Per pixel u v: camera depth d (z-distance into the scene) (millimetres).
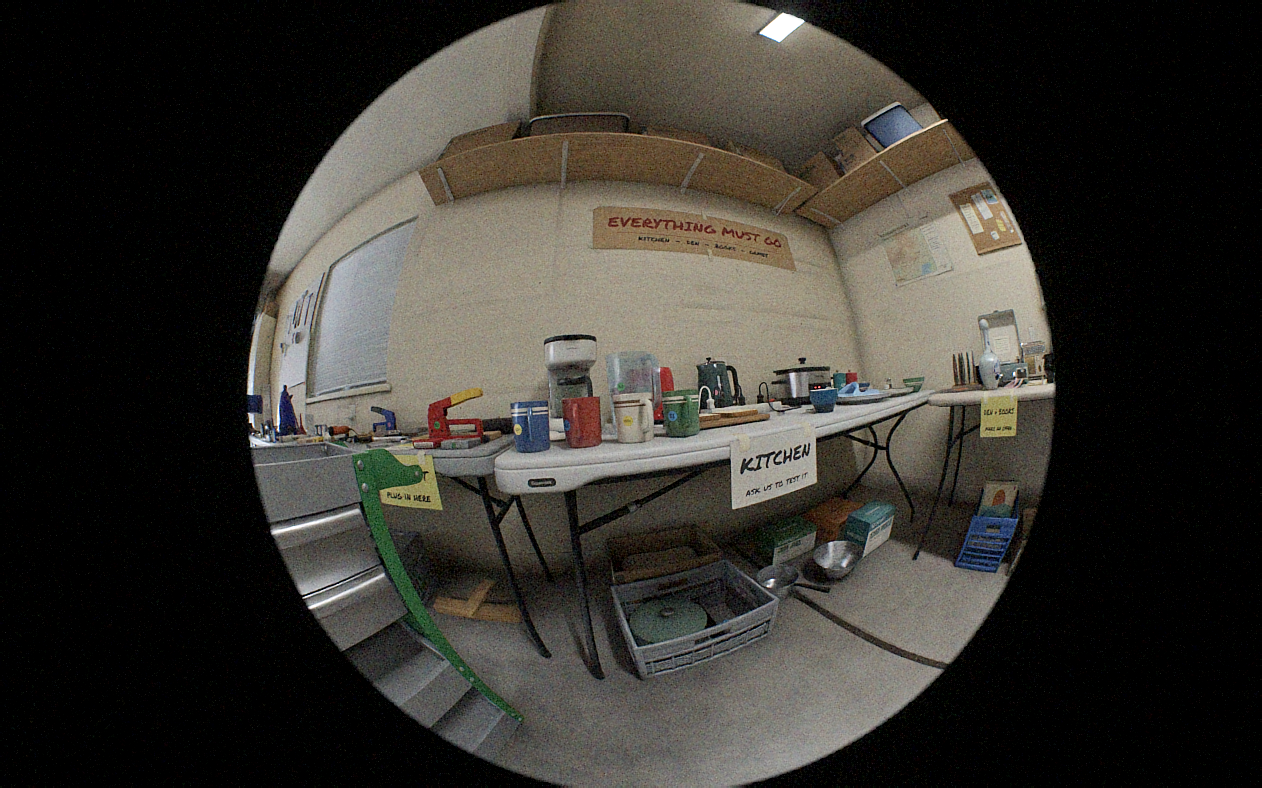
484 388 1131
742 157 1099
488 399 1134
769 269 1542
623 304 1306
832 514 1184
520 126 857
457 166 796
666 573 902
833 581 780
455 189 978
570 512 705
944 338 931
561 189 1244
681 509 1332
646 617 681
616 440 619
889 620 371
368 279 932
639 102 1034
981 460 584
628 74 731
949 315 848
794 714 179
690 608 715
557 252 1235
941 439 991
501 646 540
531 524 1150
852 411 650
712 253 1441
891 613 398
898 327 1330
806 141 1217
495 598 814
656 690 424
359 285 902
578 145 963
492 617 680
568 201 1253
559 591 990
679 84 843
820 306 1644
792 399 1182
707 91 895
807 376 1149
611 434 750
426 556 823
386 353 1009
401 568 199
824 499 1590
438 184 856
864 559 828
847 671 259
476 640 523
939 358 1000
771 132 1232
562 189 1245
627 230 1326
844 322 1711
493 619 679
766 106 941
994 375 306
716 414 721
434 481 497
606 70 667
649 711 327
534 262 1205
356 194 572
